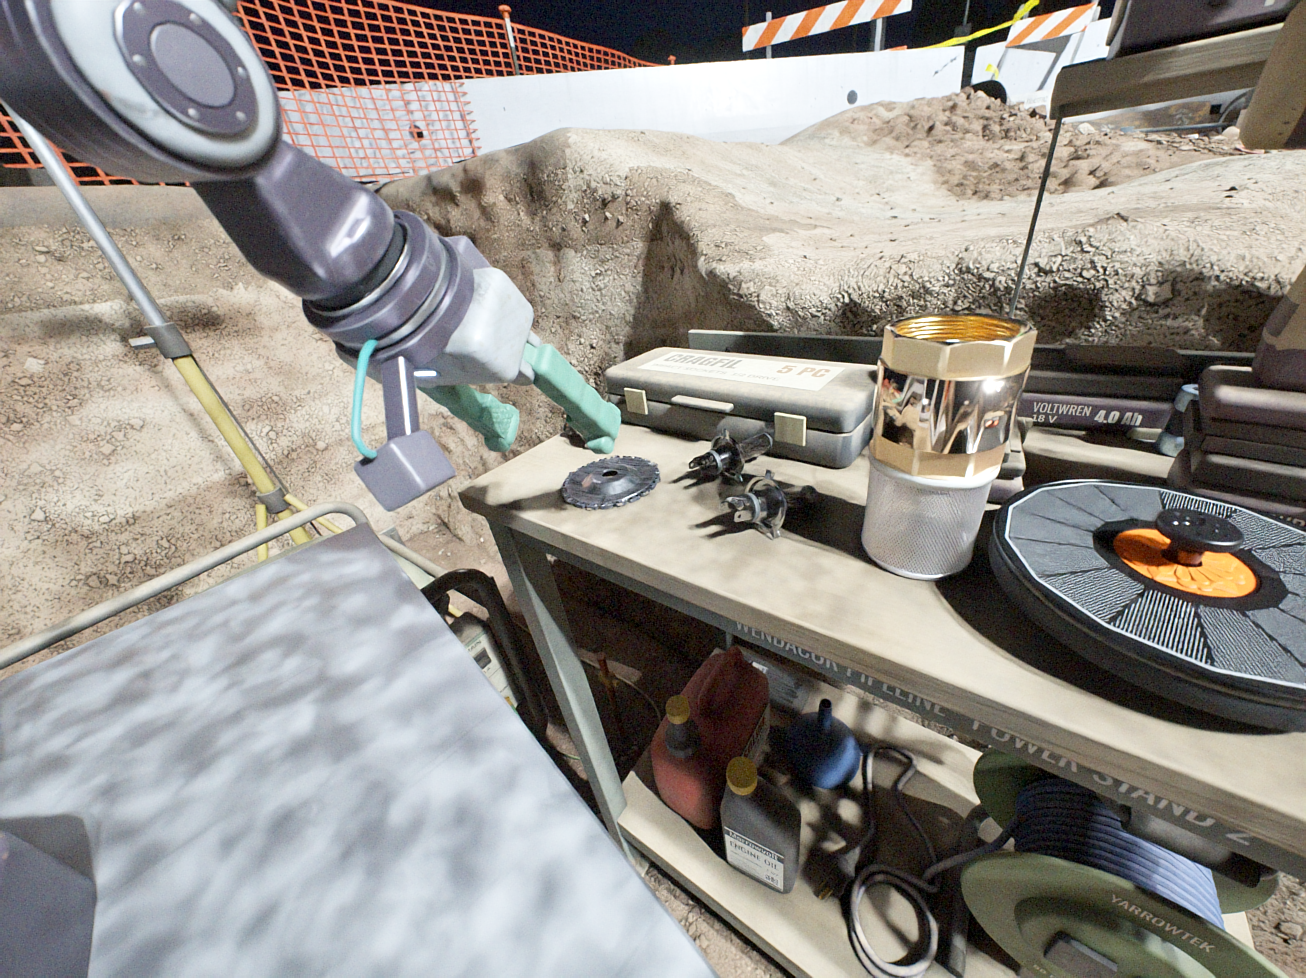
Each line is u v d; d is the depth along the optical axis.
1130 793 0.218
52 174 0.813
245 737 0.251
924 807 0.743
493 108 3.661
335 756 0.236
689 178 1.223
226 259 1.666
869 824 0.724
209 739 0.252
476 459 1.868
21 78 0.110
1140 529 0.254
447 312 0.194
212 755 0.244
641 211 1.192
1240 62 0.265
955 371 0.219
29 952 0.158
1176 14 0.275
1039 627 0.247
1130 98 0.333
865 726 0.865
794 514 0.358
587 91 3.752
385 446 0.176
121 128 0.114
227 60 0.124
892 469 0.261
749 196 1.223
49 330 1.375
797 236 0.931
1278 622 0.195
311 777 0.228
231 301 1.670
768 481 0.331
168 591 1.464
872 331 0.680
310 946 0.172
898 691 0.270
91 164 0.133
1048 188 1.826
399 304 0.180
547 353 0.240
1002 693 0.218
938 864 0.660
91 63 0.106
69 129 0.119
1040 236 0.556
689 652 1.267
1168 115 3.551
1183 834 0.402
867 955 0.599
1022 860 0.475
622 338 1.383
